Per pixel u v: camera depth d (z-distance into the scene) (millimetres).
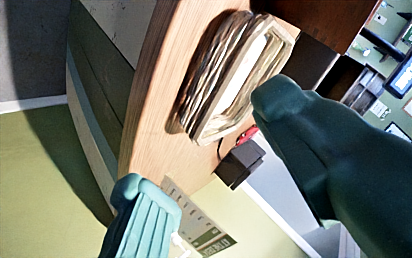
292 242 808
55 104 799
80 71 496
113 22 276
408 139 1313
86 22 404
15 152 513
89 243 453
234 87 284
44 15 552
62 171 587
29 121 646
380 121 1509
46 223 420
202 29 163
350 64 320
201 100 210
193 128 227
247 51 156
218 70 186
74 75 586
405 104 1295
